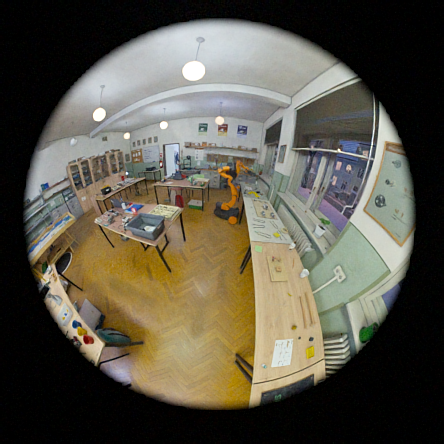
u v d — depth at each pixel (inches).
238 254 71.83
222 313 38.50
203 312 38.19
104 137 89.20
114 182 137.57
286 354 8.13
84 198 78.42
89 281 27.83
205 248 74.09
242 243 81.11
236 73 30.62
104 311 20.06
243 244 80.27
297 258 36.87
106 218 45.63
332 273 22.51
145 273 49.87
